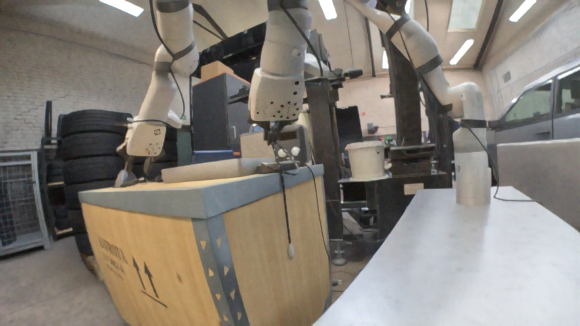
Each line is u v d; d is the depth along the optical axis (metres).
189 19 0.272
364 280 0.215
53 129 1.780
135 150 0.414
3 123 0.933
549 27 1.613
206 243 0.227
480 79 5.239
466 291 0.144
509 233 0.217
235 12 4.390
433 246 0.259
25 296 0.413
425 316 0.132
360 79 6.882
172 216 0.250
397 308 0.154
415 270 0.211
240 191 0.287
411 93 0.863
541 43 2.061
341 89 7.191
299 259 0.484
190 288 0.257
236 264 0.262
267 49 0.275
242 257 0.278
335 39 5.374
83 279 0.857
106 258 0.431
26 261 0.780
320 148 1.218
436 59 0.382
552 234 0.157
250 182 0.313
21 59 0.996
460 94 0.379
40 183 1.568
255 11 4.416
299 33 0.253
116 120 1.281
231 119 1.712
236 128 1.777
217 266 0.226
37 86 1.395
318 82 1.152
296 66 0.295
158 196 0.252
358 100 7.014
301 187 0.545
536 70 2.524
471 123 0.372
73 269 0.946
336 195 1.207
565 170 0.426
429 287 0.171
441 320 0.120
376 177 1.120
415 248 0.268
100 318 0.563
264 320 0.300
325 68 0.305
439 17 3.912
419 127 0.932
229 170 0.403
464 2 3.258
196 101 1.798
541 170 0.544
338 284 0.993
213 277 0.231
